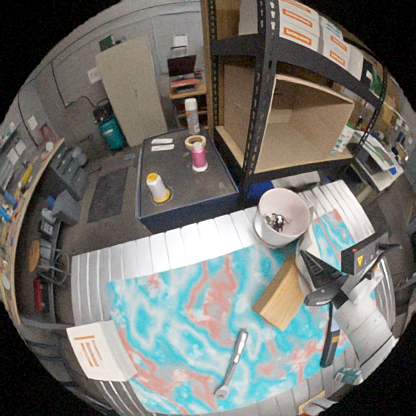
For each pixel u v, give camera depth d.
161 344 0.304
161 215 0.514
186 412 0.149
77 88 1.169
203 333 0.326
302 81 0.263
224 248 0.464
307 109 0.605
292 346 0.277
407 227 1.123
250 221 0.507
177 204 0.526
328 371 0.177
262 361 0.265
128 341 0.298
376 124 0.905
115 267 0.429
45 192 1.268
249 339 0.309
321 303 0.174
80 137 1.946
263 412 0.126
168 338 0.316
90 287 0.383
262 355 0.277
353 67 0.181
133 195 1.708
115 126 1.868
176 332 0.327
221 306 0.367
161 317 0.350
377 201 1.516
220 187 0.559
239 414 0.137
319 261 0.258
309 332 0.291
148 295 0.384
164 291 0.392
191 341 0.313
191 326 0.338
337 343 0.220
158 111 1.891
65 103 1.235
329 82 0.546
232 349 0.296
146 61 1.164
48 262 0.997
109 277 0.410
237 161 0.593
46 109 1.017
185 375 0.249
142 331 0.322
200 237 0.496
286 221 0.449
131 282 0.404
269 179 0.614
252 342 0.303
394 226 1.221
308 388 0.159
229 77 0.469
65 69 0.684
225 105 0.628
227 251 0.454
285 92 0.612
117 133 1.970
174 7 0.556
